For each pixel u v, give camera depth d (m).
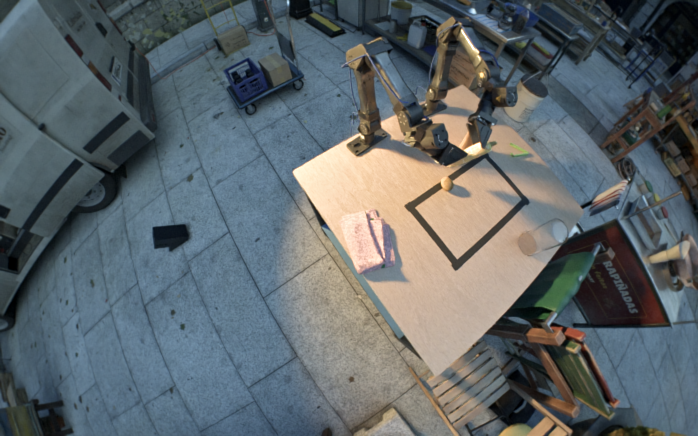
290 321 1.473
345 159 0.908
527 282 0.751
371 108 0.742
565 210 0.844
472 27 0.578
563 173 1.856
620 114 2.297
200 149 1.932
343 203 0.848
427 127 0.573
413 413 1.283
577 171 1.873
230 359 1.384
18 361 1.104
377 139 0.928
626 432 0.619
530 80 1.736
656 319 0.715
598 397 0.508
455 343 0.694
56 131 0.897
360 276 1.336
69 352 1.280
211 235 1.660
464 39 0.587
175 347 1.390
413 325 0.715
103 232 1.676
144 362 1.335
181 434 1.181
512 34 1.268
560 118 2.114
